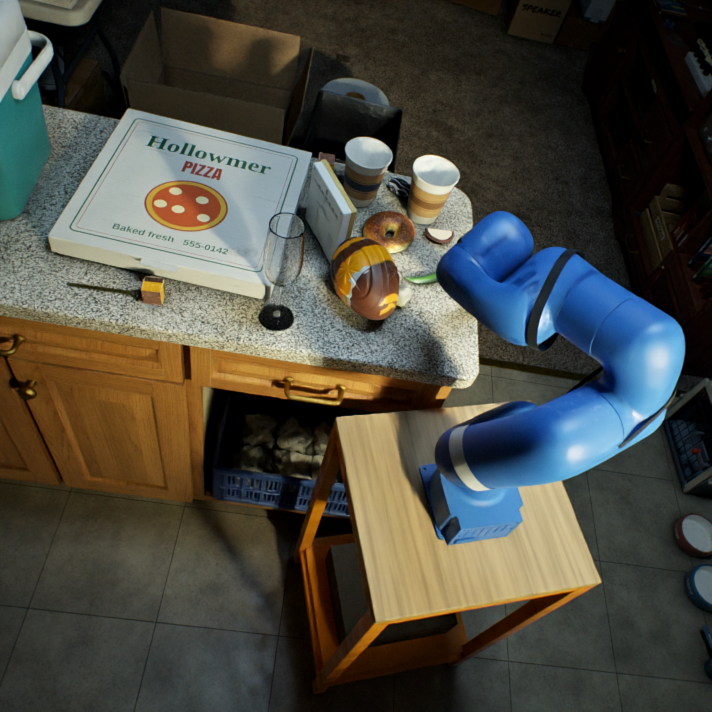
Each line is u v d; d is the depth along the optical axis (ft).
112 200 3.631
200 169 3.911
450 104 10.470
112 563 5.458
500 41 11.987
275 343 3.451
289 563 5.736
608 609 6.045
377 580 3.215
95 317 3.338
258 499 5.440
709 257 7.403
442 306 3.833
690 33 9.102
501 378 7.393
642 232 8.828
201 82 7.532
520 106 10.827
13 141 3.385
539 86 11.318
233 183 3.897
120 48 9.676
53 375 3.948
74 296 3.383
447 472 2.700
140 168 3.821
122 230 3.516
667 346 2.047
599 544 6.415
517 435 2.209
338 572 4.957
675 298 7.486
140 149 3.916
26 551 5.386
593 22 11.964
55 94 7.525
